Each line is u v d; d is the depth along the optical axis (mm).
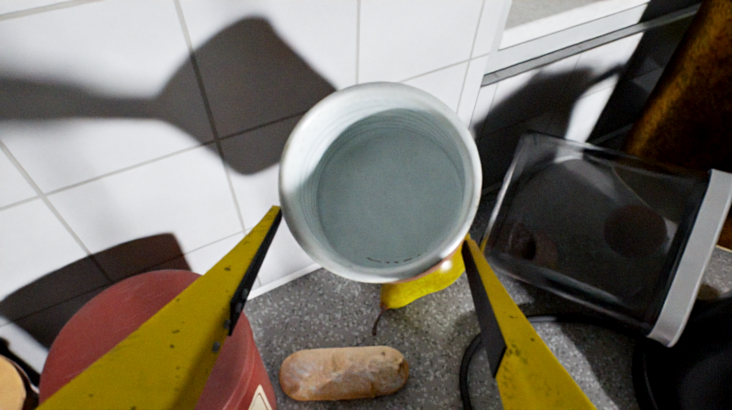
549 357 133
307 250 180
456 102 394
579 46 436
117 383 97
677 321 350
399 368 393
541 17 394
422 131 229
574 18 412
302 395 381
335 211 253
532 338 140
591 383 412
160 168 288
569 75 455
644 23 468
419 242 247
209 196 327
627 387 411
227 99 277
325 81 305
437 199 248
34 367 364
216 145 297
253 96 285
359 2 275
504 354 136
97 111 242
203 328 118
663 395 386
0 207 253
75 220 284
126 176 280
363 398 395
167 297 282
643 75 538
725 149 443
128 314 275
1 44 200
